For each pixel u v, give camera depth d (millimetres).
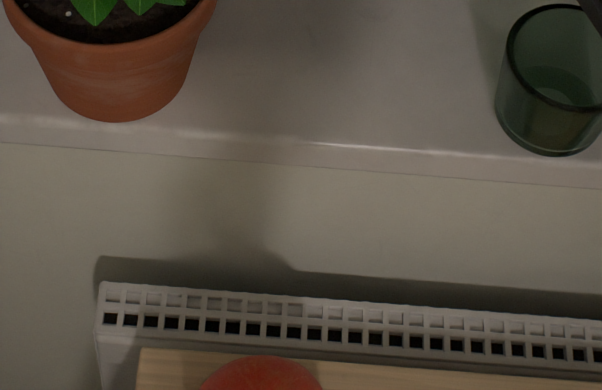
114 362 842
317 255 852
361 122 683
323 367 767
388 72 704
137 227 834
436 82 702
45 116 676
